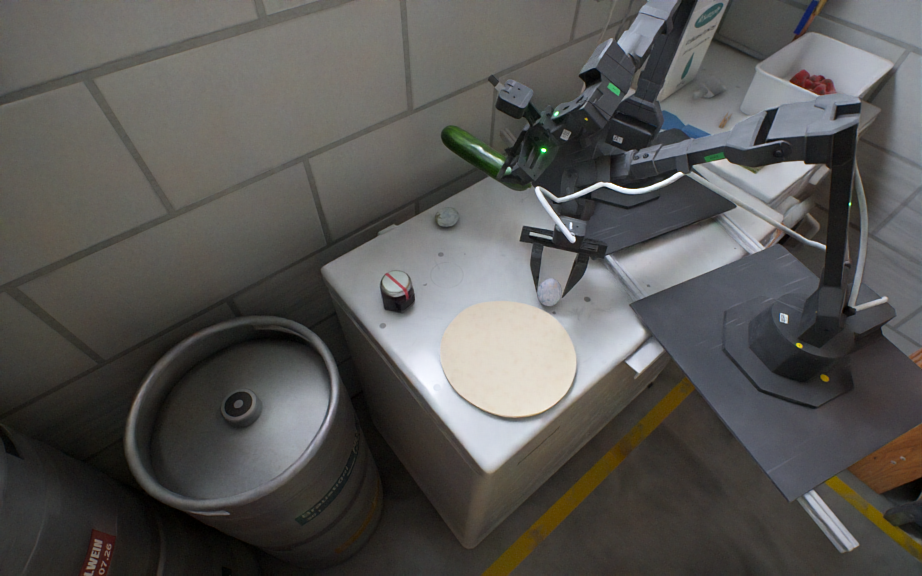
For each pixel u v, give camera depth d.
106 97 0.647
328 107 0.878
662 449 1.604
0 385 0.813
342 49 0.822
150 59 0.653
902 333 1.601
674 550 1.423
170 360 0.884
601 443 1.611
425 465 1.156
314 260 1.113
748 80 1.409
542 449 0.955
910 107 1.294
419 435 1.010
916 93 1.271
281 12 0.722
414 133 1.060
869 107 1.339
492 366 0.812
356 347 1.073
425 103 1.023
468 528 1.147
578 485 1.528
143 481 0.748
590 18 1.195
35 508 0.603
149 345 0.963
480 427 0.761
